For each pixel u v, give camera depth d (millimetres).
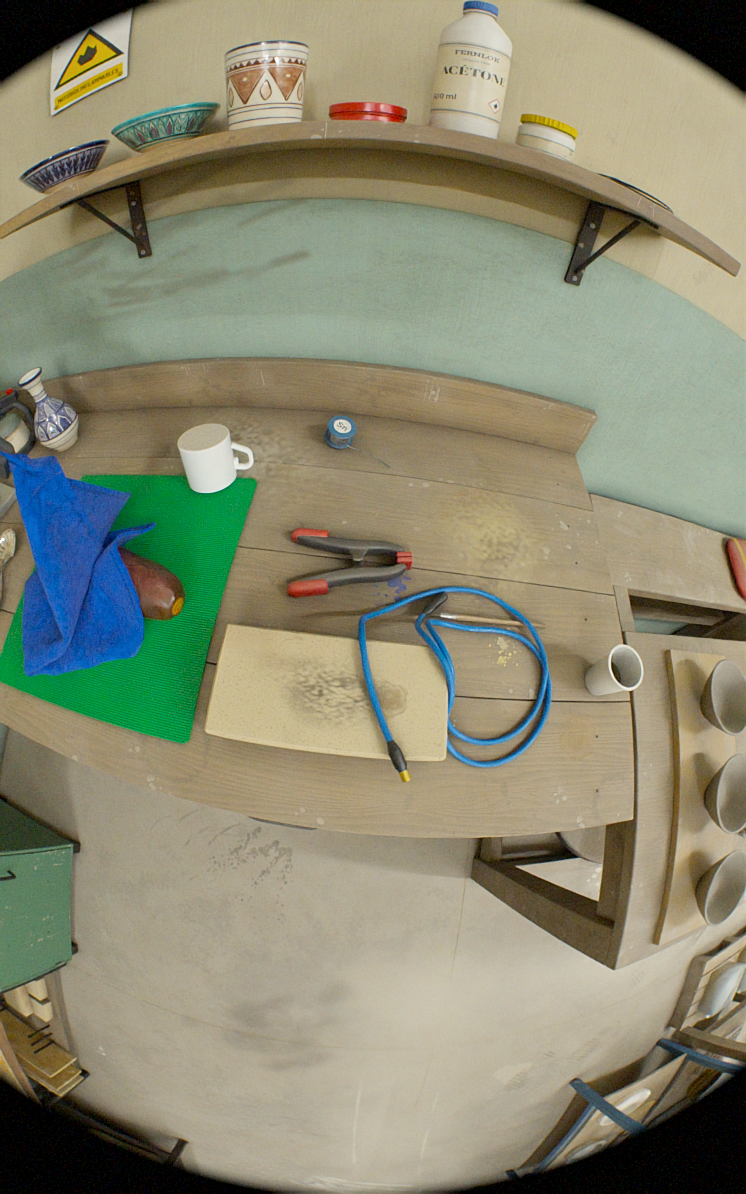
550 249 333
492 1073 450
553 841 994
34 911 506
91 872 811
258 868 925
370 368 543
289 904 873
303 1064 503
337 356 547
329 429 552
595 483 708
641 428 555
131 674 386
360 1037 600
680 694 482
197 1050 471
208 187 286
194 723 372
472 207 308
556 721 396
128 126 116
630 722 395
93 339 489
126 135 129
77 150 120
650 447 586
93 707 360
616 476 676
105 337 490
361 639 359
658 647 540
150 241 345
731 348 342
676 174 150
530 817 341
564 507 560
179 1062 404
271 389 592
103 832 899
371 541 472
